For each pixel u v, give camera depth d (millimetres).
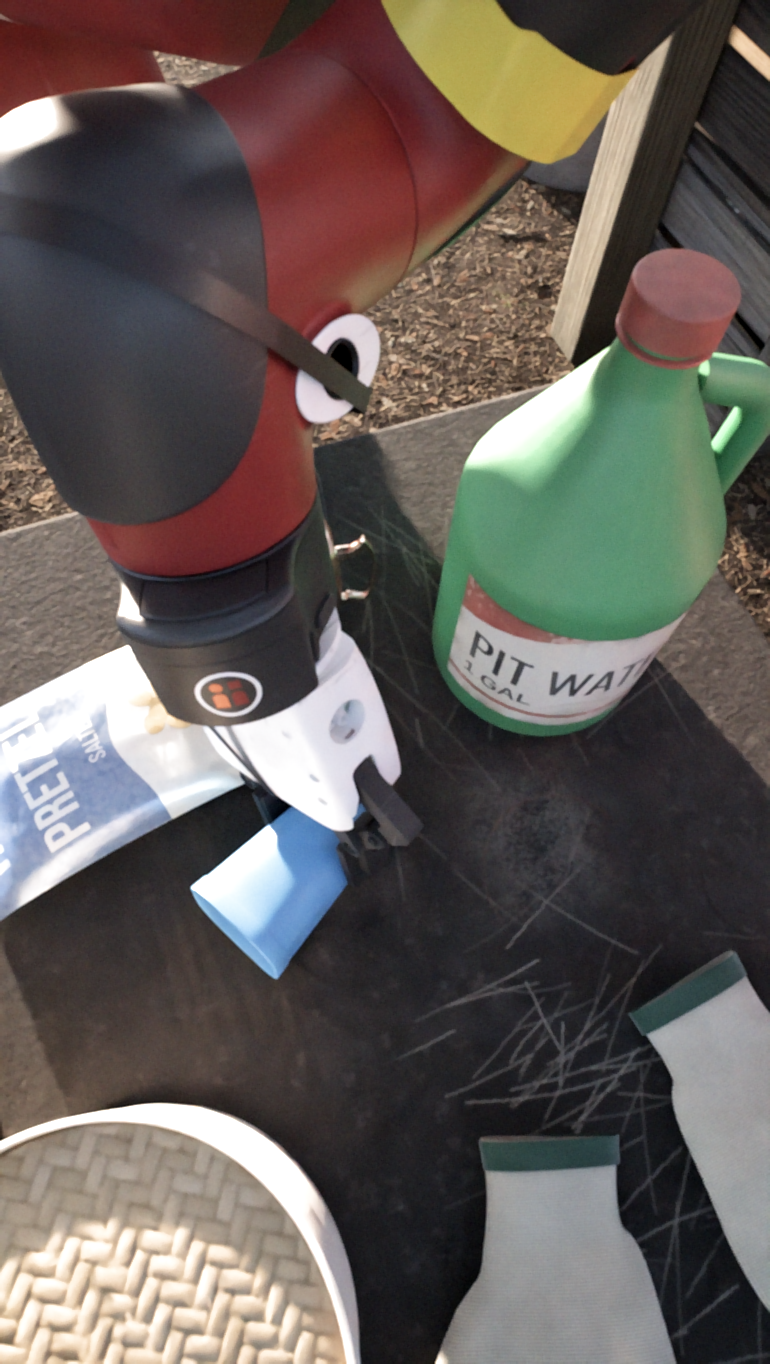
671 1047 430
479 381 1372
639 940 471
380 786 369
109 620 552
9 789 456
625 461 341
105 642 544
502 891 480
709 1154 407
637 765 521
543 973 460
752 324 1097
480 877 483
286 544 275
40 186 190
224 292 208
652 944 470
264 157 222
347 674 331
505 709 494
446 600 475
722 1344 386
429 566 585
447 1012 448
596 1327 368
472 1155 416
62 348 207
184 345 209
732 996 437
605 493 350
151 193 193
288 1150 413
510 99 244
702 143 1079
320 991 449
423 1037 441
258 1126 418
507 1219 390
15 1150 328
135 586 270
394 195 262
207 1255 312
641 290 296
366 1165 412
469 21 235
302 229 230
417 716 530
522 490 373
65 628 548
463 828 497
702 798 513
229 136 211
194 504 241
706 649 564
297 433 257
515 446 379
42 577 565
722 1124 412
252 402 229
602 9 219
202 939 459
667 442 337
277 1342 301
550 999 453
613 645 407
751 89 981
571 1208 392
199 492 238
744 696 549
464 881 482
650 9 219
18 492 1219
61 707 478
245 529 260
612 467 344
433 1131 421
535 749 523
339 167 241
